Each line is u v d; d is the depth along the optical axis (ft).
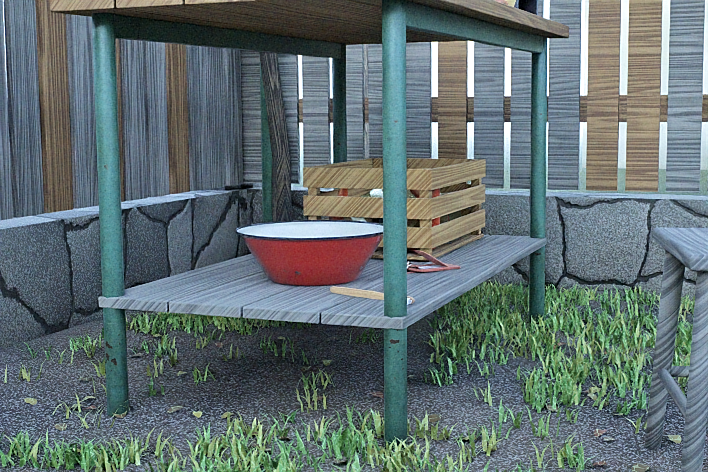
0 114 7.997
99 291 9.247
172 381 7.122
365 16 6.482
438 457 5.539
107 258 6.200
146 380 7.153
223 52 11.214
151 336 8.526
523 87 10.453
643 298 9.840
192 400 6.657
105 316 6.261
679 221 10.046
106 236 6.184
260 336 8.494
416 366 7.475
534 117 8.672
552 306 9.635
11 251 8.163
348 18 6.644
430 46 10.778
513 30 7.645
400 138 5.462
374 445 5.437
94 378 7.215
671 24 9.867
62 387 6.987
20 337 8.297
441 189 8.865
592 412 6.316
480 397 6.667
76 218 8.905
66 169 8.766
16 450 5.655
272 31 7.711
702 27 9.768
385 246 5.554
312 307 5.861
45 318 8.575
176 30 6.748
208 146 10.987
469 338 8.352
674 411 6.316
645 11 9.939
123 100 9.525
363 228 7.078
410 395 6.729
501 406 6.183
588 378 7.100
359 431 5.935
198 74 10.675
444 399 6.630
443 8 5.985
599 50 10.139
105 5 5.805
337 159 9.353
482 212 8.688
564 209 10.439
